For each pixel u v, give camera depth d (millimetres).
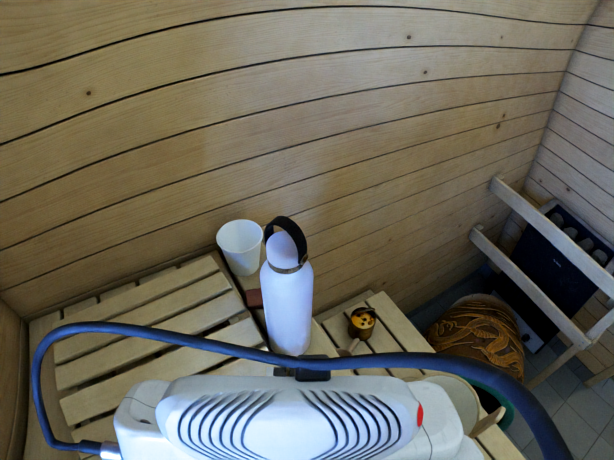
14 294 544
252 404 103
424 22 655
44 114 409
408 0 600
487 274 1968
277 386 110
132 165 551
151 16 413
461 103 893
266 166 705
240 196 719
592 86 1040
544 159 1373
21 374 505
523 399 51
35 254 529
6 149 401
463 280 1929
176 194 635
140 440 135
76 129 455
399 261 1280
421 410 105
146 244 667
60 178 485
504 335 1171
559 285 1213
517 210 1211
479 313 1291
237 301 563
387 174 921
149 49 445
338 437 100
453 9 664
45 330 582
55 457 417
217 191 681
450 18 678
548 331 1313
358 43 621
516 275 1304
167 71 483
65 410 400
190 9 436
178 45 465
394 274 1328
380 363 90
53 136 437
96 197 546
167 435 98
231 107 583
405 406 102
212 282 599
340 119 724
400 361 83
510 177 1383
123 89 462
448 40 721
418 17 640
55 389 496
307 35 562
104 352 477
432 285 1642
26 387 503
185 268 633
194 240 728
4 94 361
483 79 875
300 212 845
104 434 402
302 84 624
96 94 441
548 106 1200
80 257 594
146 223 637
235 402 102
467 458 146
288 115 654
